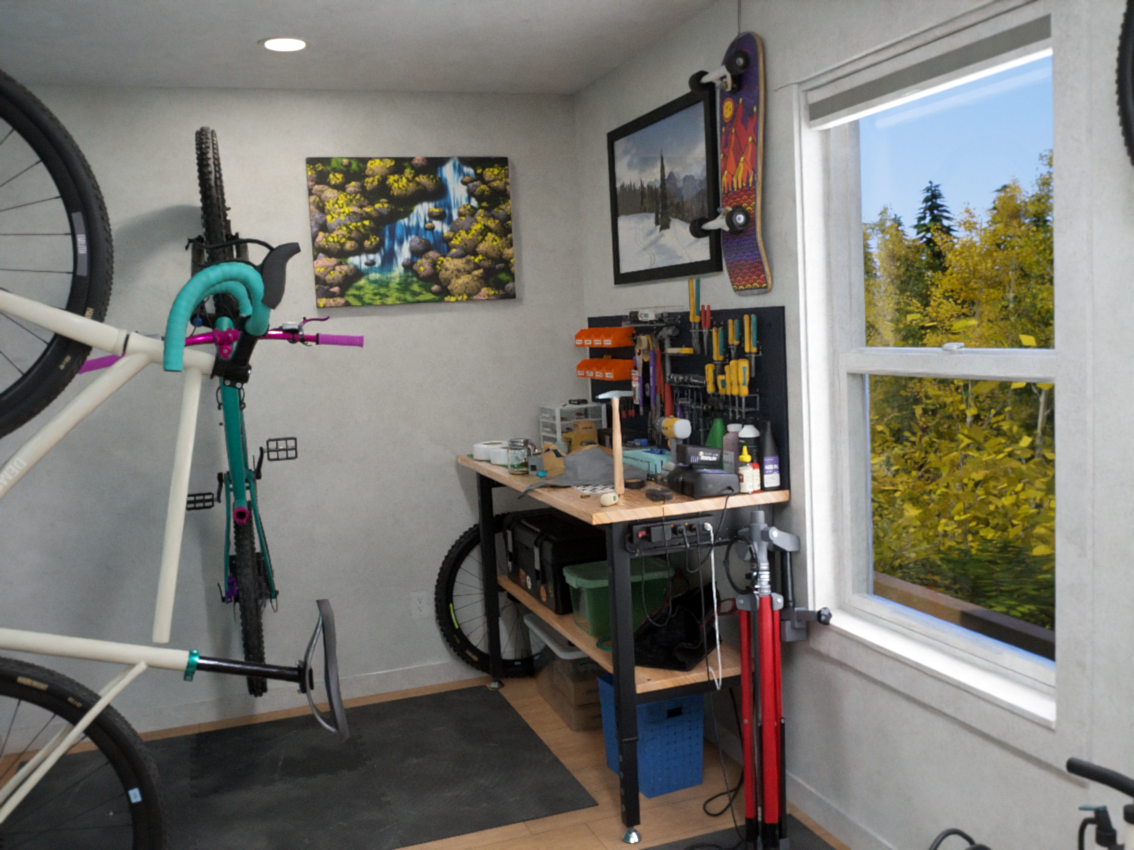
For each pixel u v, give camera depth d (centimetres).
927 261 2374.1
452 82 404.1
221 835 310.7
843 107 265.2
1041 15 201.4
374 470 421.5
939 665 245.1
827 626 284.7
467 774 345.0
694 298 348.5
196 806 331.0
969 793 238.5
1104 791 200.9
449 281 422.1
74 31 309.4
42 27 303.5
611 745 340.5
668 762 323.1
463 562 437.1
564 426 447.4
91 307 174.2
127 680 180.0
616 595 286.8
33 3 281.8
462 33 336.8
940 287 1835.1
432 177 416.3
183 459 181.7
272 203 400.0
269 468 407.6
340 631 422.0
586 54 372.4
